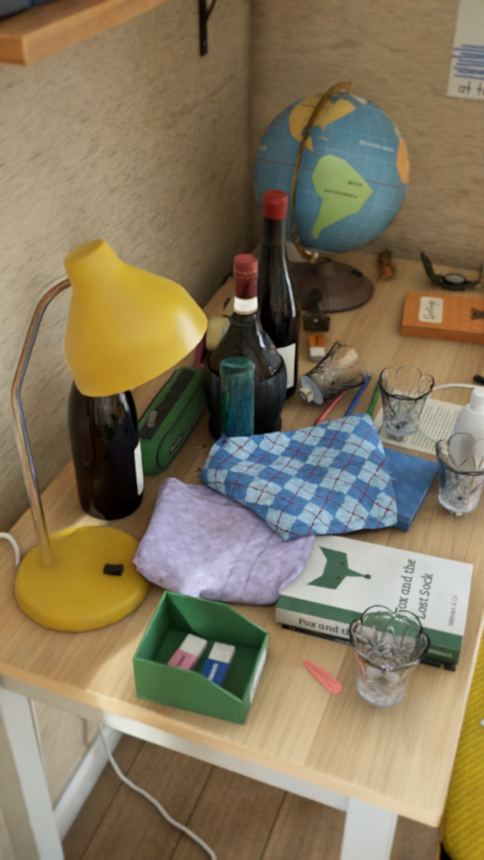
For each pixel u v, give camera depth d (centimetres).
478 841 104.1
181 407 117.1
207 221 154.9
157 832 151.9
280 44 153.7
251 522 102.7
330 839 150.9
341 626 90.8
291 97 158.2
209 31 138.6
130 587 95.7
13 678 97.2
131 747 165.2
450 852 104.5
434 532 105.2
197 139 143.3
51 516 107.6
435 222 161.3
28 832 116.2
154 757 163.5
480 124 148.8
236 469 106.0
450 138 151.9
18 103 96.7
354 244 139.8
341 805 87.3
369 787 79.0
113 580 96.4
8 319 104.0
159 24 122.8
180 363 135.3
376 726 83.9
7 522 113.9
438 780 79.4
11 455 111.2
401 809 78.7
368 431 112.9
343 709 85.4
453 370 133.6
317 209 133.2
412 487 109.6
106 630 93.3
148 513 108.0
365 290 150.8
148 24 119.9
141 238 132.2
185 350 74.7
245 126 162.1
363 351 138.0
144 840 150.8
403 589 94.1
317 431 113.4
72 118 107.4
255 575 95.4
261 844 150.2
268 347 112.0
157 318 73.5
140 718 86.4
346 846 89.2
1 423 107.5
